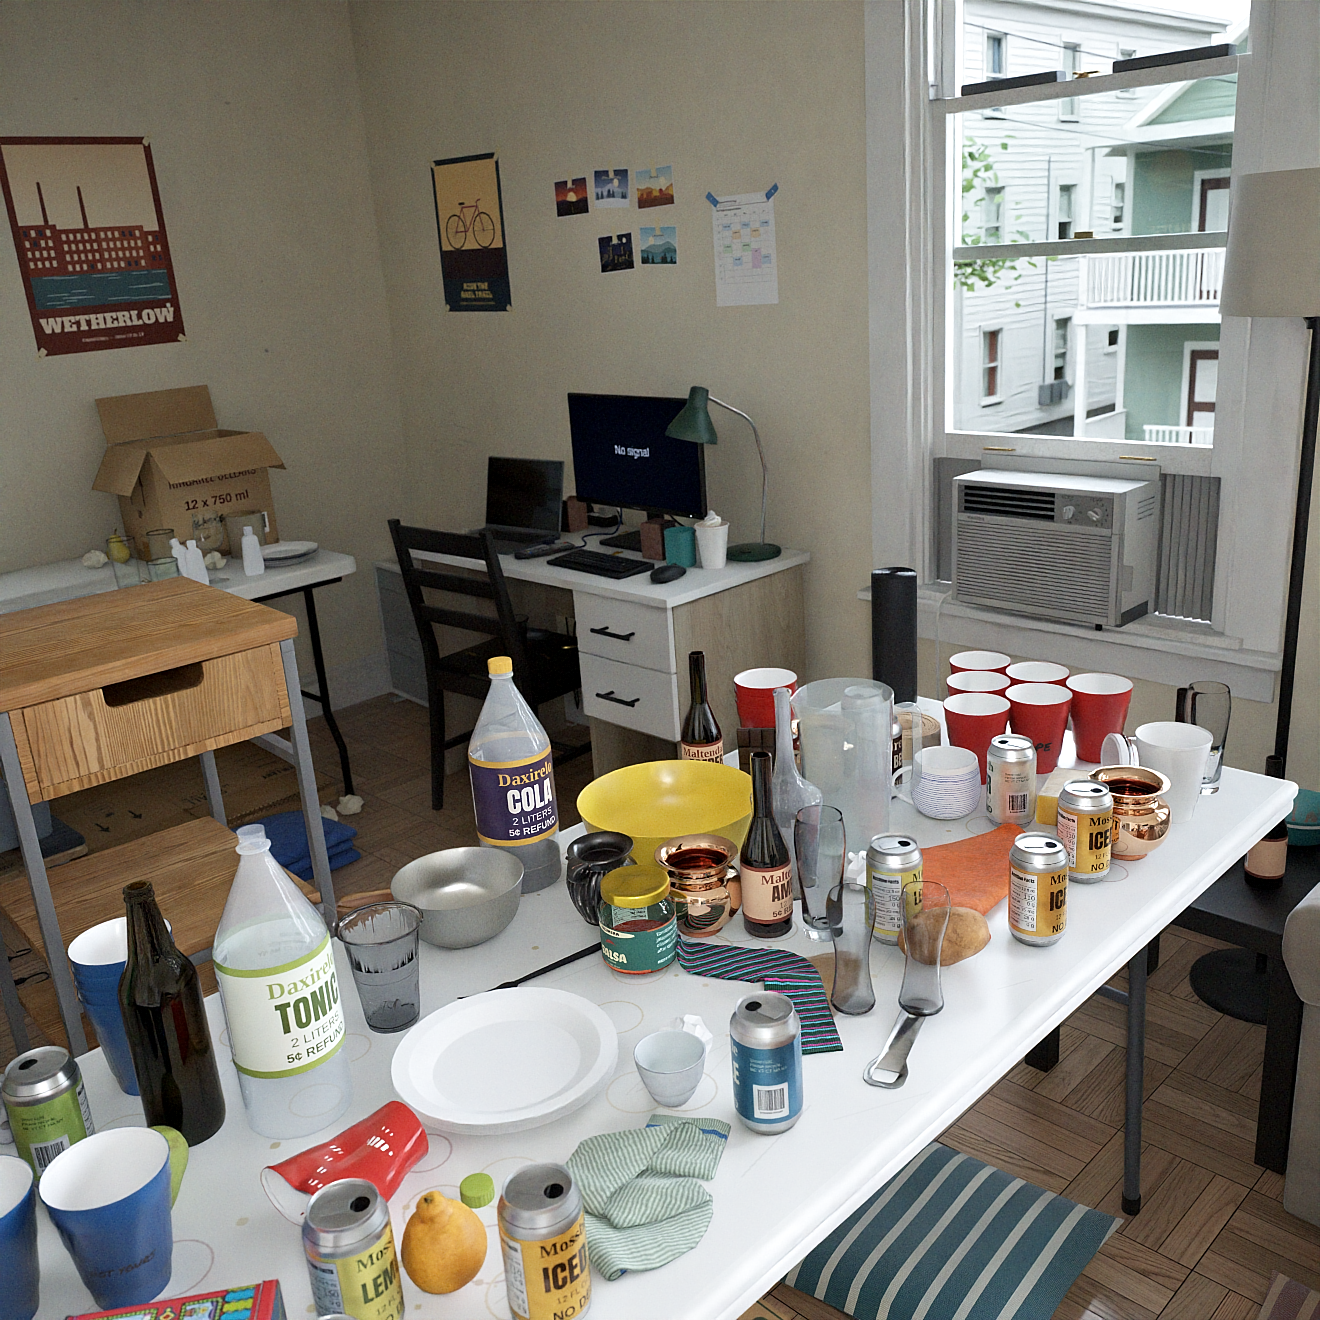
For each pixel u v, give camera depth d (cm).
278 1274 106.0
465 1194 111.8
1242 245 214.6
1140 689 287.1
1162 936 283.3
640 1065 120.8
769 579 330.2
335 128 429.2
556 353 397.2
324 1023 121.0
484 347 421.8
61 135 369.3
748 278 335.1
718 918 150.0
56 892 234.8
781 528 350.4
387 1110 116.4
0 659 201.6
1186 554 277.2
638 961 144.4
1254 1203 205.5
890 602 216.6
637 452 350.3
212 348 412.2
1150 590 283.1
